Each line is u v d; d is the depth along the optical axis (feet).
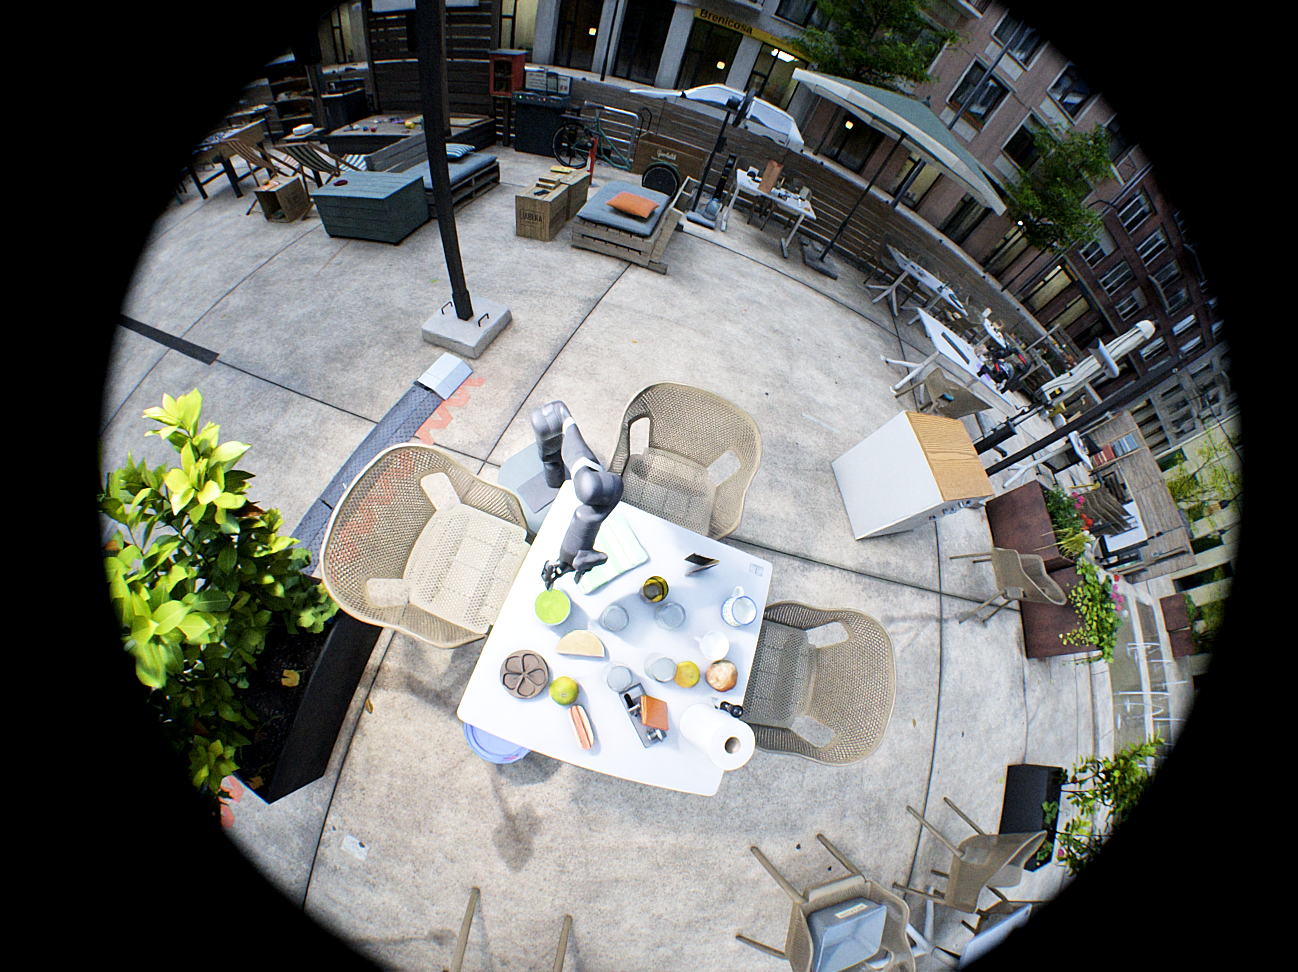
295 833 2.105
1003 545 8.787
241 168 7.670
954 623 7.241
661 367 8.023
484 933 2.355
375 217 6.695
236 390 4.514
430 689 3.980
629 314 8.594
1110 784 2.996
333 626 2.989
